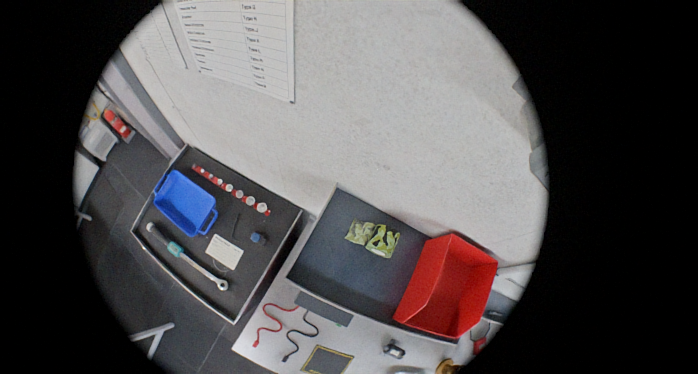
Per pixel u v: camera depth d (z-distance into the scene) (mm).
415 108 195
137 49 330
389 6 114
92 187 1733
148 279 1470
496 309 437
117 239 1567
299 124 336
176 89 441
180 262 682
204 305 1455
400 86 182
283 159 494
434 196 305
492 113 137
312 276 400
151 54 324
